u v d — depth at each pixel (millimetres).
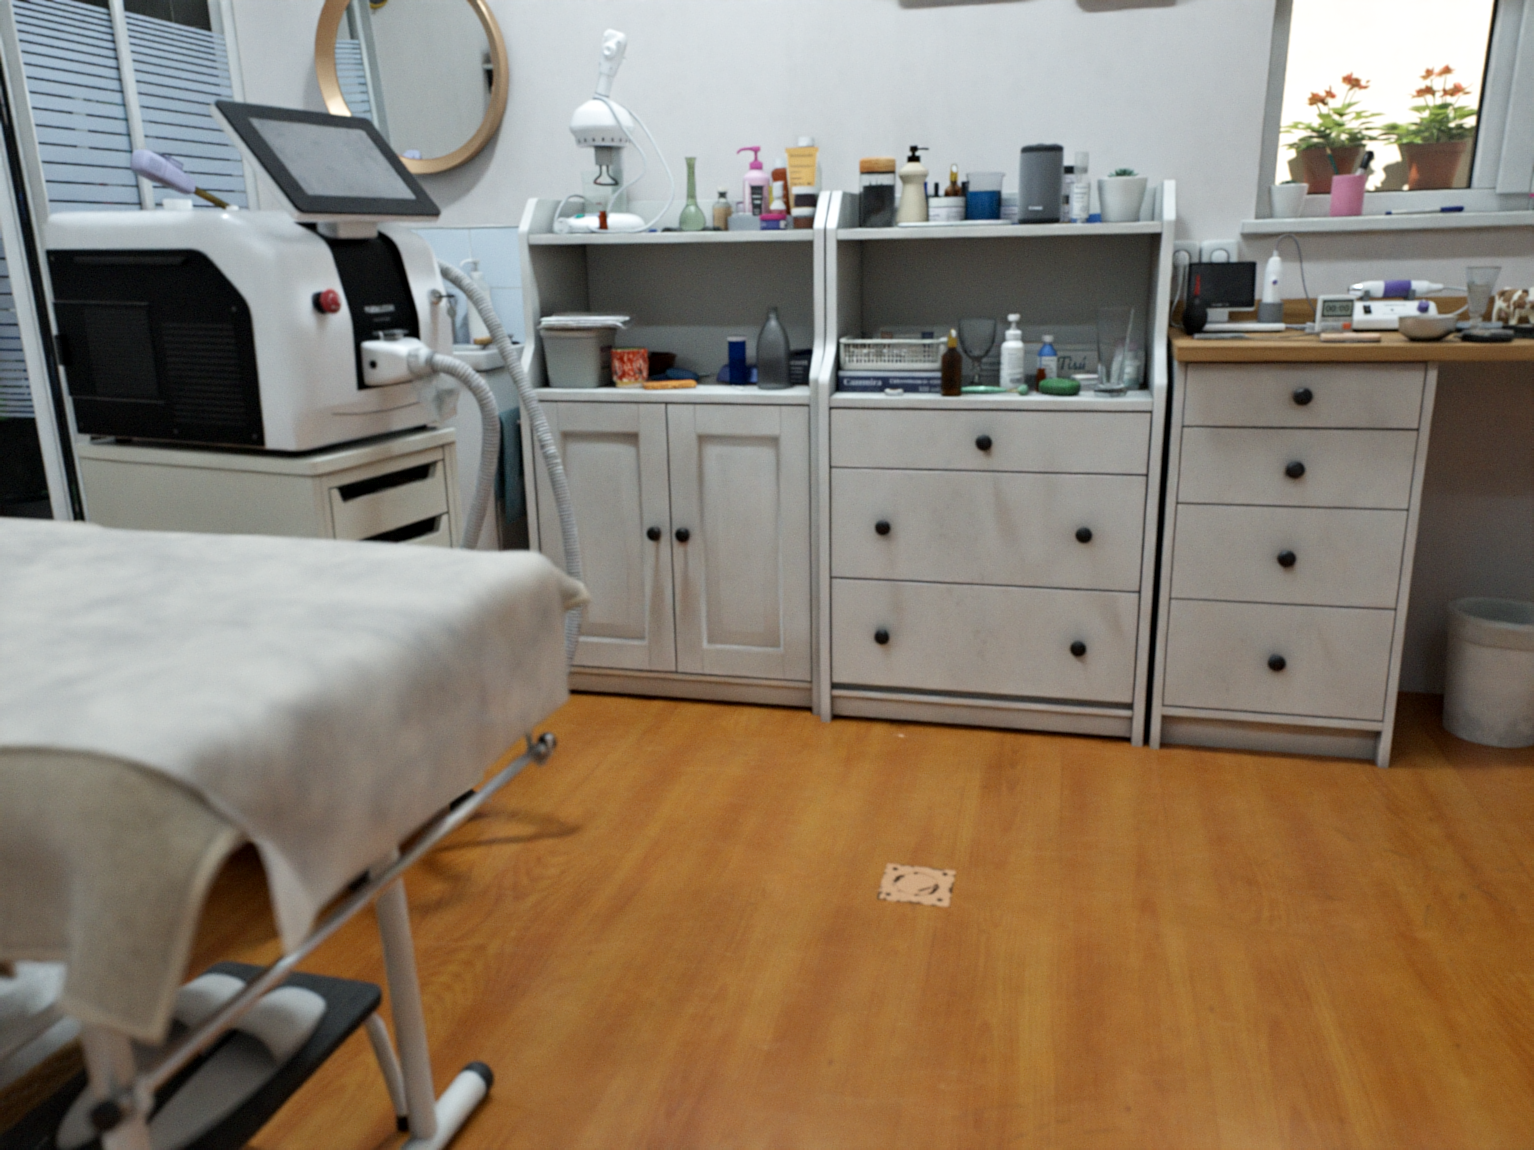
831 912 1998
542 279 2832
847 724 2760
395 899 1388
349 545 1385
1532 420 2700
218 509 1969
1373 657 2451
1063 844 2207
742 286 3008
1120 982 1804
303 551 1365
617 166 2914
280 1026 1358
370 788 1011
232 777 867
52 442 2718
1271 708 2523
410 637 1100
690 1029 1713
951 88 2802
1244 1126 1519
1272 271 2577
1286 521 2423
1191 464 2437
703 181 2988
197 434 1929
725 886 2083
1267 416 2381
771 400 2653
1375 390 2325
